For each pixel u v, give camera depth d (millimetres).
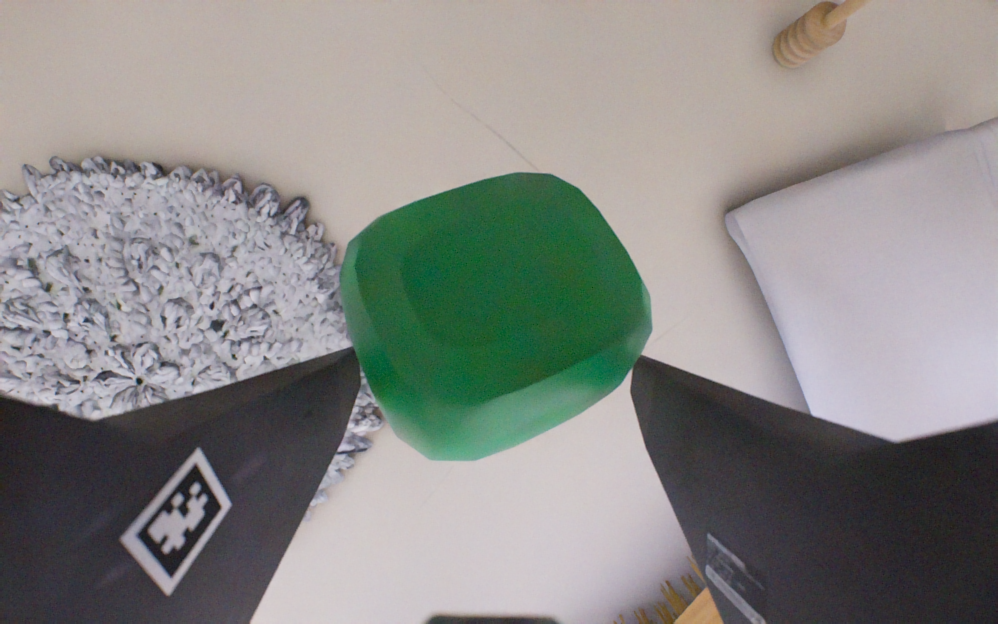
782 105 247
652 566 263
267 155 231
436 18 232
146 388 221
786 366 259
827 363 217
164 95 226
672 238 249
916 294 216
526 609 260
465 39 234
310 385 86
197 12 224
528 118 239
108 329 219
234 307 221
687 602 266
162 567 56
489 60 235
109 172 224
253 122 230
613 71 240
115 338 220
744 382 258
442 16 232
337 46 230
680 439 87
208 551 63
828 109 249
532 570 258
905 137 254
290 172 233
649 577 263
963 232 212
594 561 260
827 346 217
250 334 221
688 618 227
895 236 219
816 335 219
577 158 242
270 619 250
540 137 240
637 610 264
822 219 224
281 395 77
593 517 258
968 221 211
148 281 218
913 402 214
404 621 255
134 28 223
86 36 221
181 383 224
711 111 245
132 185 215
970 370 210
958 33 251
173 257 218
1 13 218
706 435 79
